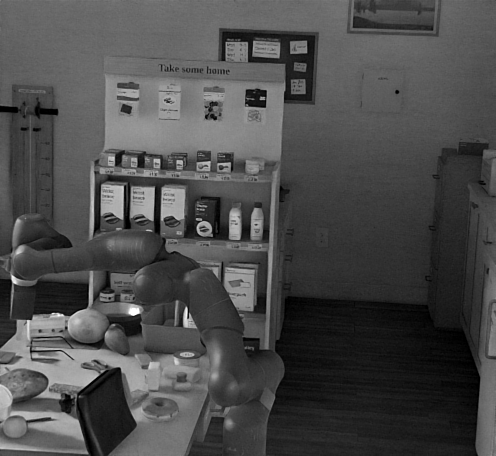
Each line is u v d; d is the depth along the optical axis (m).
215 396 2.766
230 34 7.099
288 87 7.130
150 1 7.112
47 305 6.942
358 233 7.277
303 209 7.279
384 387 5.697
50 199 7.379
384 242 7.274
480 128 7.083
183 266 2.939
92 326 3.664
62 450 2.852
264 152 5.221
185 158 5.084
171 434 2.979
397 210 7.227
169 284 2.858
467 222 6.615
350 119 7.142
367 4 6.994
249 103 5.084
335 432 5.070
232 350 2.803
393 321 6.901
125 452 2.852
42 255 3.023
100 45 7.192
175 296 2.886
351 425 5.163
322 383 5.714
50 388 3.257
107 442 2.810
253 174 4.944
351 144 7.172
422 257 7.271
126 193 5.127
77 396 2.773
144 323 3.673
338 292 7.349
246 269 5.065
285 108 7.165
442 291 6.706
